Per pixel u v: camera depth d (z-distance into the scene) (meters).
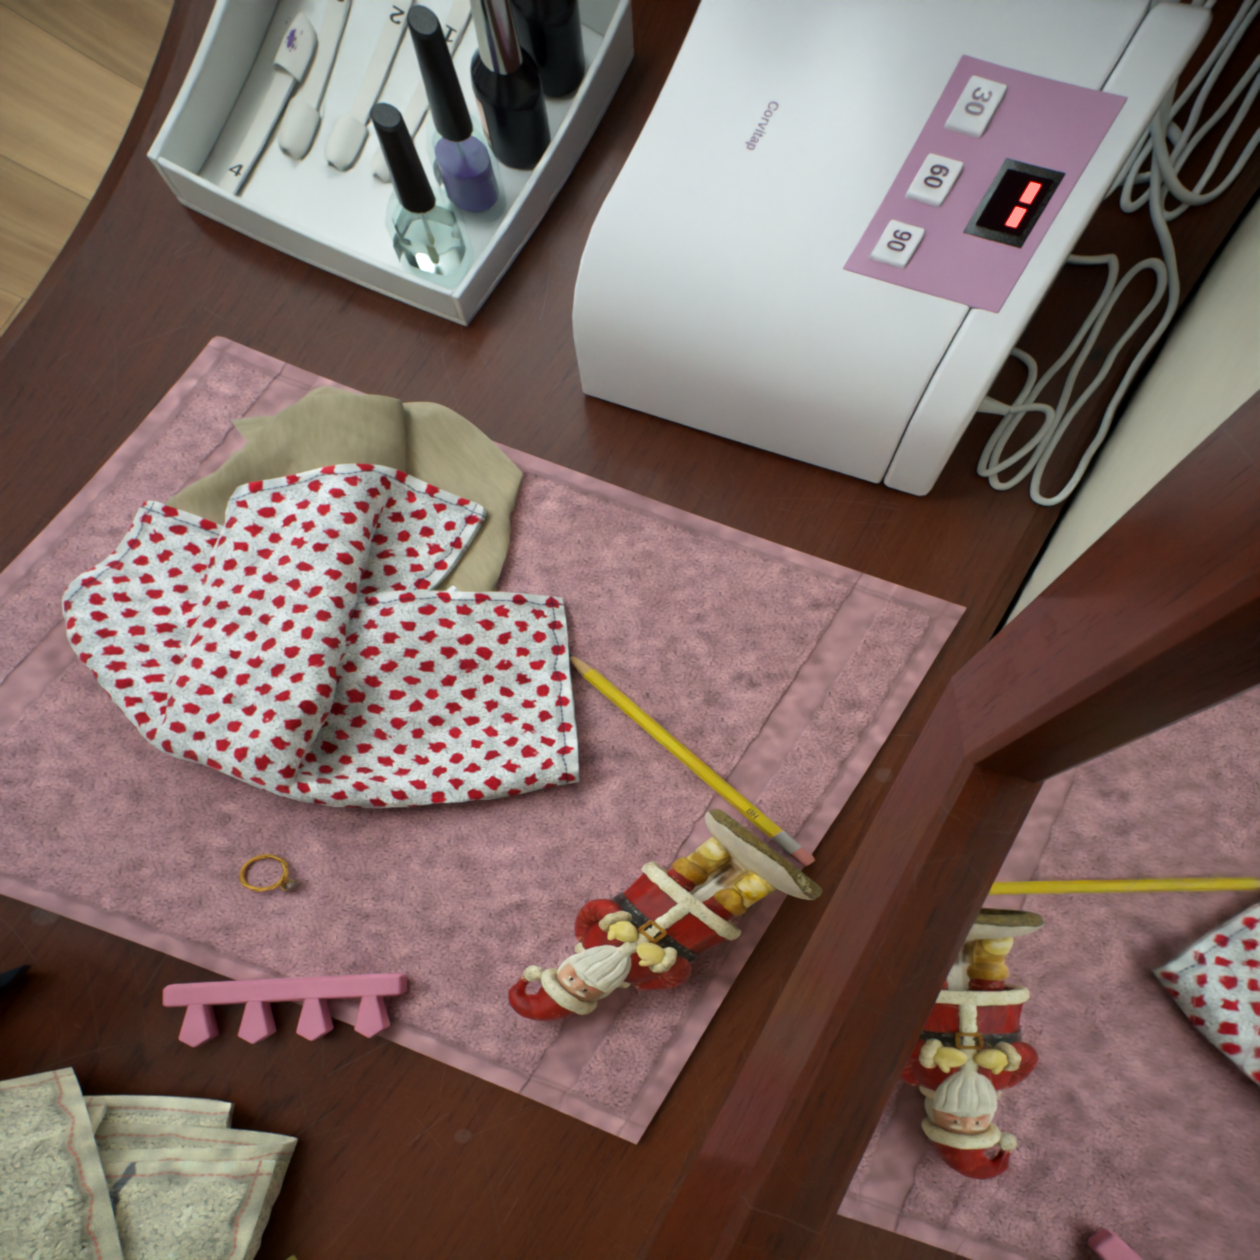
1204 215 0.557
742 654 0.487
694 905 0.408
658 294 0.449
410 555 0.487
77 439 0.513
